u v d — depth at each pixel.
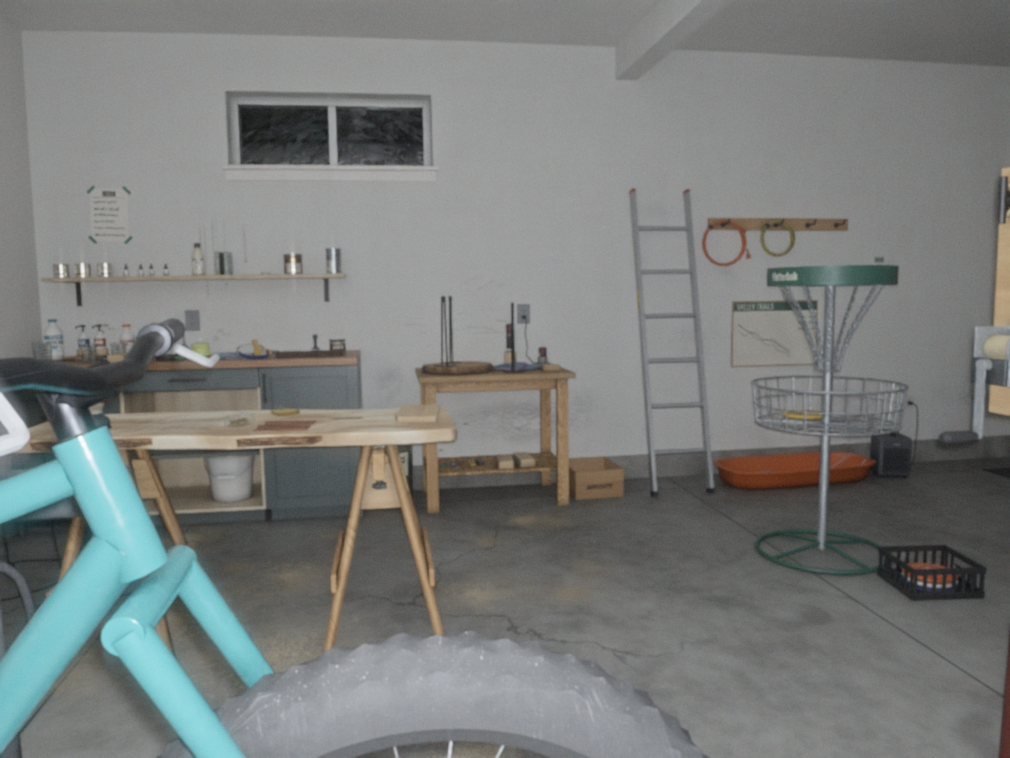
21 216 4.093
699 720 2.153
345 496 4.129
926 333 5.192
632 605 2.960
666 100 4.729
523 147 4.624
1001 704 2.188
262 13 3.986
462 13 4.047
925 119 5.016
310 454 4.082
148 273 4.370
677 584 3.164
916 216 5.083
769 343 5.010
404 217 4.561
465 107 4.544
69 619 0.658
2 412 0.443
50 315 4.311
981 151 5.106
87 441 0.649
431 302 4.642
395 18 4.104
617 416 4.909
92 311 4.345
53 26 4.080
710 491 4.531
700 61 4.735
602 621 2.821
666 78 4.714
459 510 4.296
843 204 4.991
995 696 2.232
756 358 5.008
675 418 4.972
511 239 4.675
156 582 0.679
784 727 2.107
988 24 4.241
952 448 5.323
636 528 3.922
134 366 0.694
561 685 0.727
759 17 4.146
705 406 4.592
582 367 4.836
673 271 4.685
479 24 4.220
